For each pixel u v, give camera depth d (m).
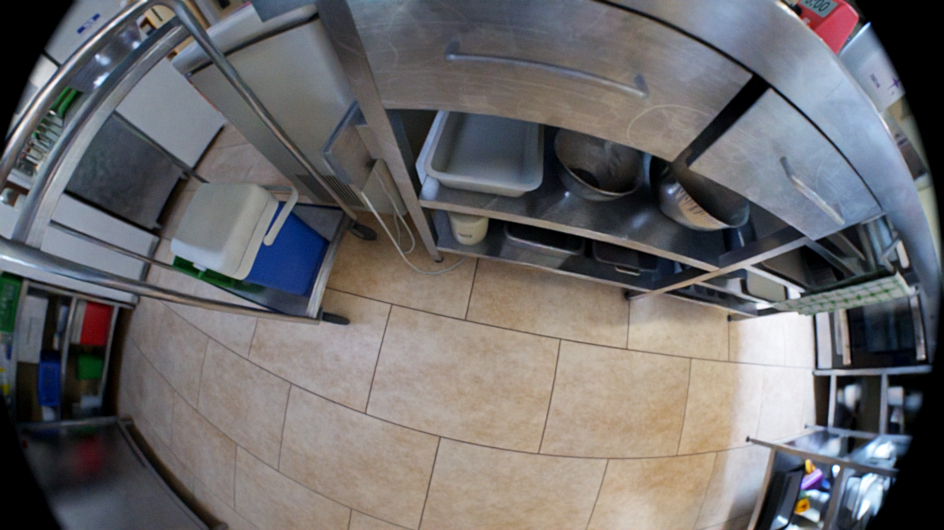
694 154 0.195
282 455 0.715
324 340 0.859
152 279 1.003
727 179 0.191
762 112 0.102
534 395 0.776
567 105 0.196
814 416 0.525
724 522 0.477
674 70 0.120
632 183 0.404
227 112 0.425
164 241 1.091
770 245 0.277
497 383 0.795
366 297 0.906
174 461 0.646
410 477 0.701
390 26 0.145
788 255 0.351
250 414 0.765
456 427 0.755
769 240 0.280
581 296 0.871
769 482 0.384
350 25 0.154
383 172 0.681
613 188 0.453
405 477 0.701
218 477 0.653
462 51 0.165
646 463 0.658
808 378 0.616
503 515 0.643
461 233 0.677
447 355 0.830
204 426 0.732
